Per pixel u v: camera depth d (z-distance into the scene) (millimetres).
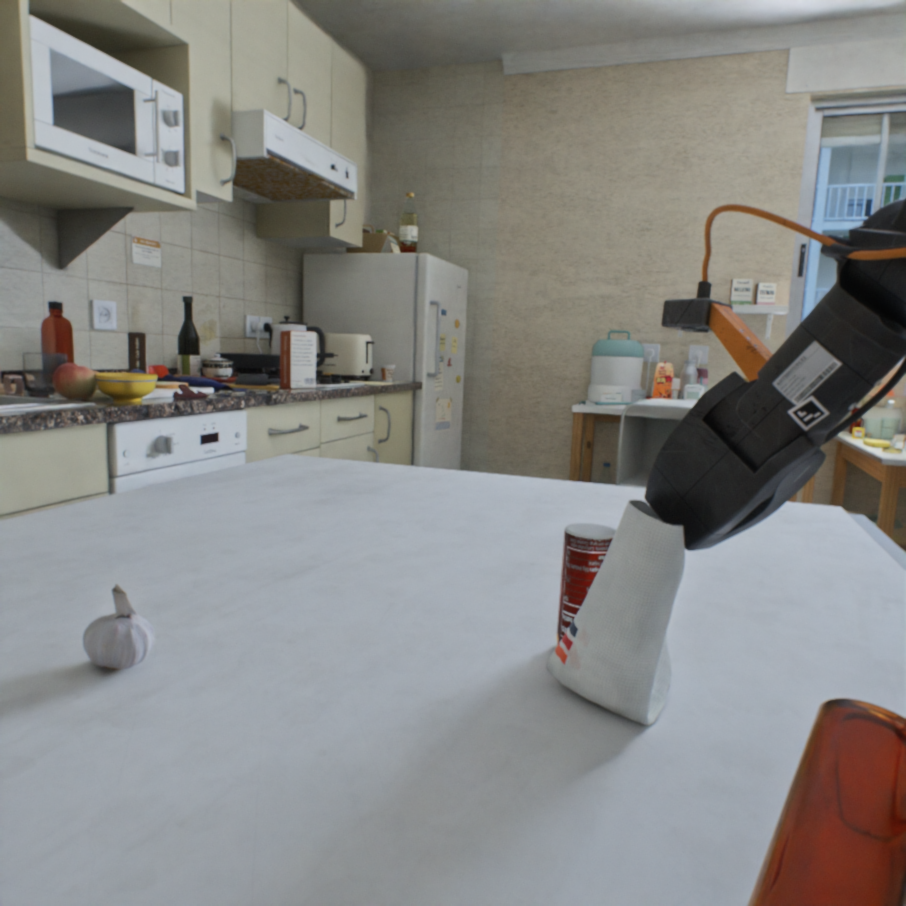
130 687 570
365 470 1620
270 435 1934
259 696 563
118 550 937
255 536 1030
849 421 542
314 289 3032
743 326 565
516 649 672
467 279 3354
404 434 2860
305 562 916
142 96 1646
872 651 699
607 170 3280
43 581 808
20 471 1211
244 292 2710
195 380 1818
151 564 884
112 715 527
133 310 2182
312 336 2144
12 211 1773
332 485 1430
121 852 387
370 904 357
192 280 2426
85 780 448
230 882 368
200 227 2442
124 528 1047
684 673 634
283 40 2258
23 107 1355
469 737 515
